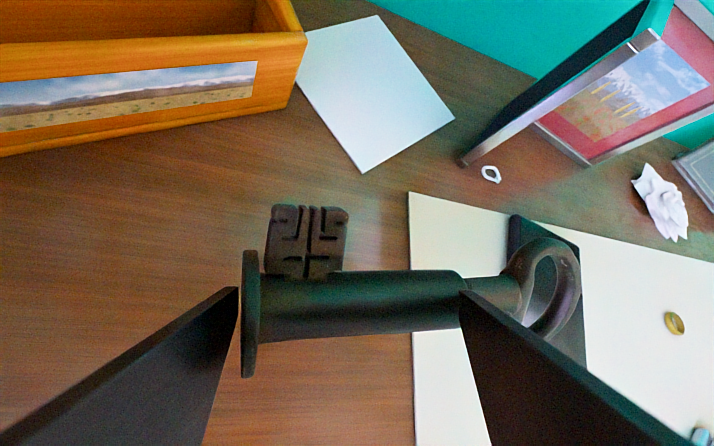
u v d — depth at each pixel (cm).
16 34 15.3
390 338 20.0
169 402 6.8
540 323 14.5
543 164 32.8
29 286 14.2
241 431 15.5
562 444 5.6
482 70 34.3
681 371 29.8
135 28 17.6
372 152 24.2
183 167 18.6
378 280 10.4
